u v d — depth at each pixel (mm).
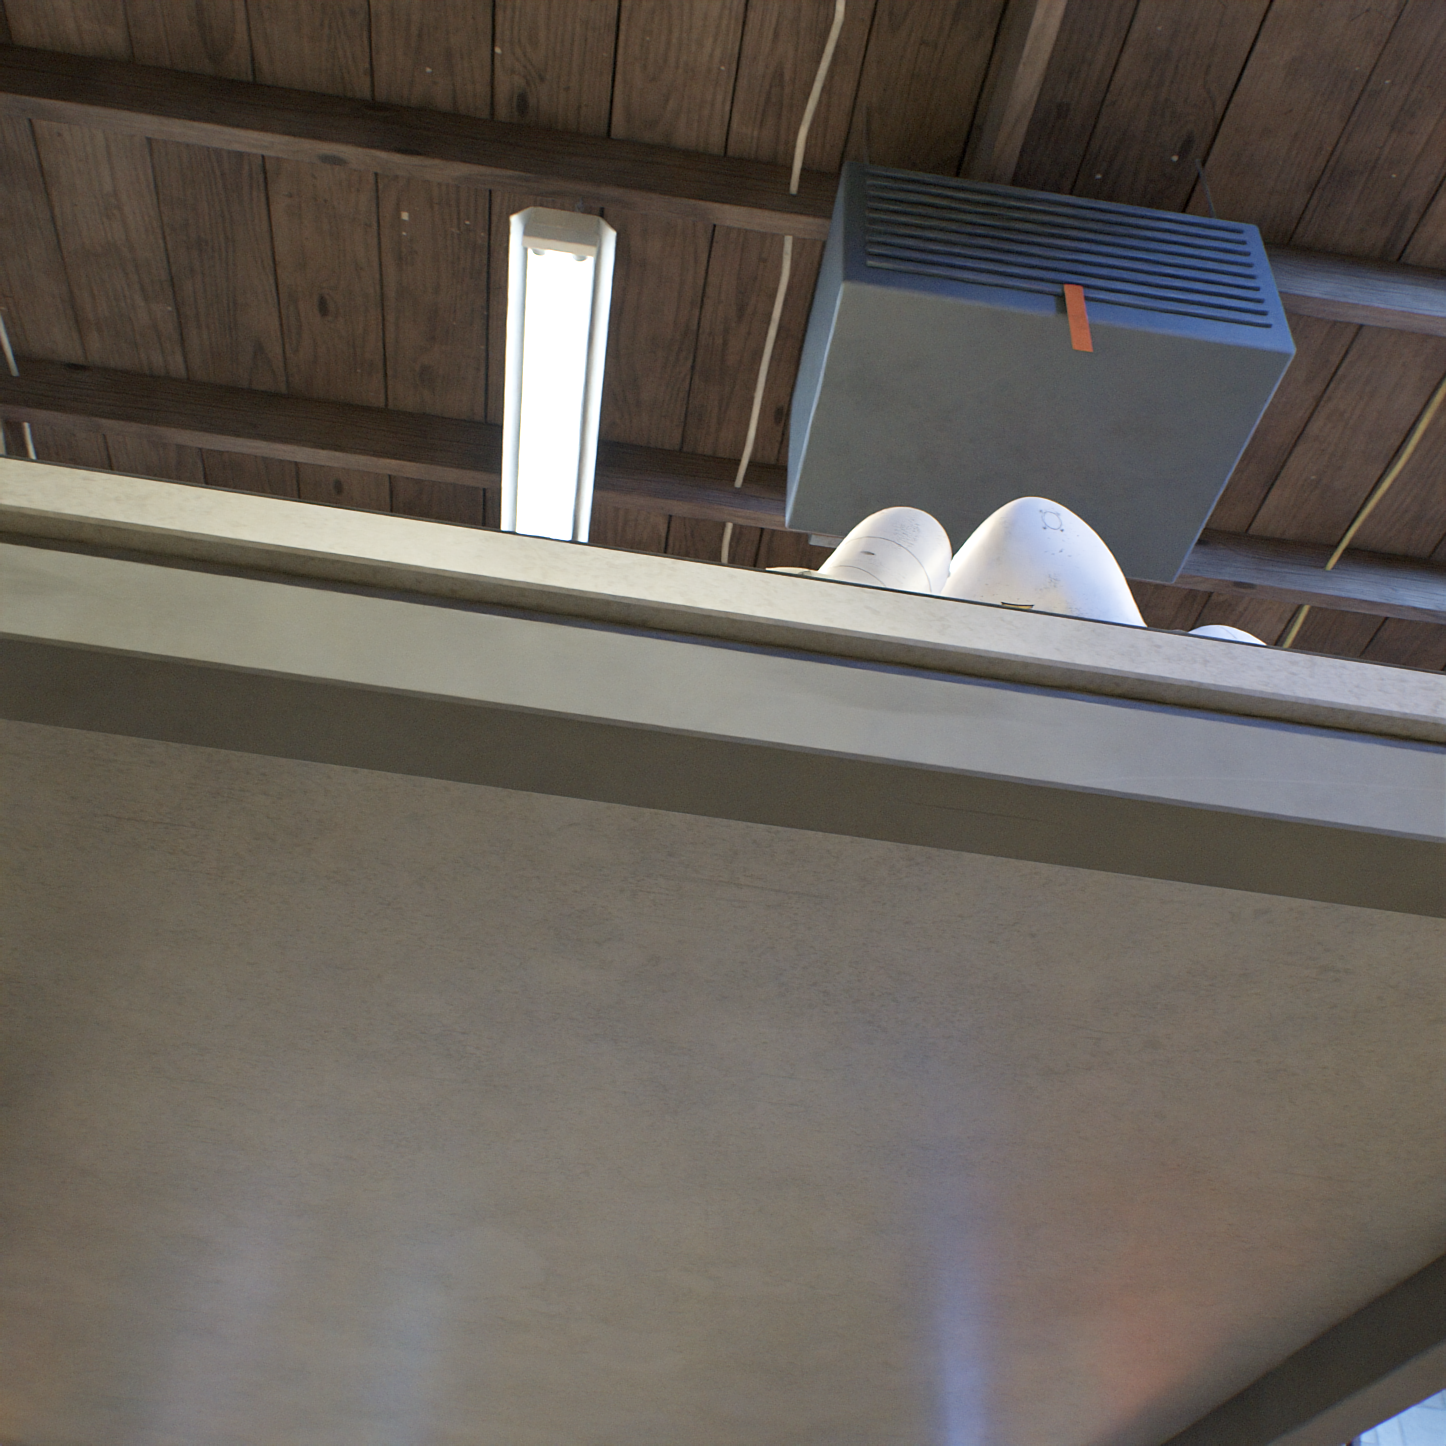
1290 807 491
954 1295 972
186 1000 728
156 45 2278
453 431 2771
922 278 1922
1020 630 511
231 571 489
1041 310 1914
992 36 2184
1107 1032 694
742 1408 1200
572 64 2258
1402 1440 5761
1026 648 506
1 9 2249
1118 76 2219
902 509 1157
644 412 2757
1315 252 2406
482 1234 943
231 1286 1050
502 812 590
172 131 2233
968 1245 905
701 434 2789
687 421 2768
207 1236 977
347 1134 838
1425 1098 724
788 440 2786
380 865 625
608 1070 757
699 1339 1074
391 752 492
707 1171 845
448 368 2710
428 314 2623
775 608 501
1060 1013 683
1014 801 490
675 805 504
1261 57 2183
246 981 710
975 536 1212
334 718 480
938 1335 1034
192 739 493
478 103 2316
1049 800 489
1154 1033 692
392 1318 1082
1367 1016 668
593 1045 737
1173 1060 711
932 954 651
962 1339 1037
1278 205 2361
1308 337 2543
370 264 2551
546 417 2260
